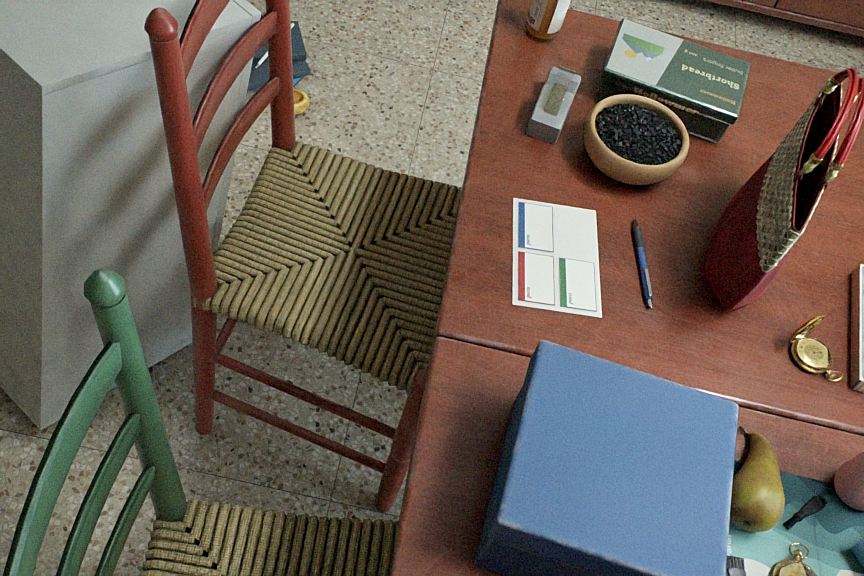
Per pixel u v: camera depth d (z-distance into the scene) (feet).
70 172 4.428
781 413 3.855
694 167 4.554
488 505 3.414
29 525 2.699
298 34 8.025
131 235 5.102
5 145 4.418
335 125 7.771
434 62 8.385
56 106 4.094
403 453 5.300
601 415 3.220
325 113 7.827
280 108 5.280
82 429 3.027
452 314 3.852
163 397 6.181
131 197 4.885
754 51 9.185
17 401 5.777
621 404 3.258
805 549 3.524
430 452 3.492
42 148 4.198
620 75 4.534
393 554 3.280
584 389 3.267
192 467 5.949
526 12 4.997
